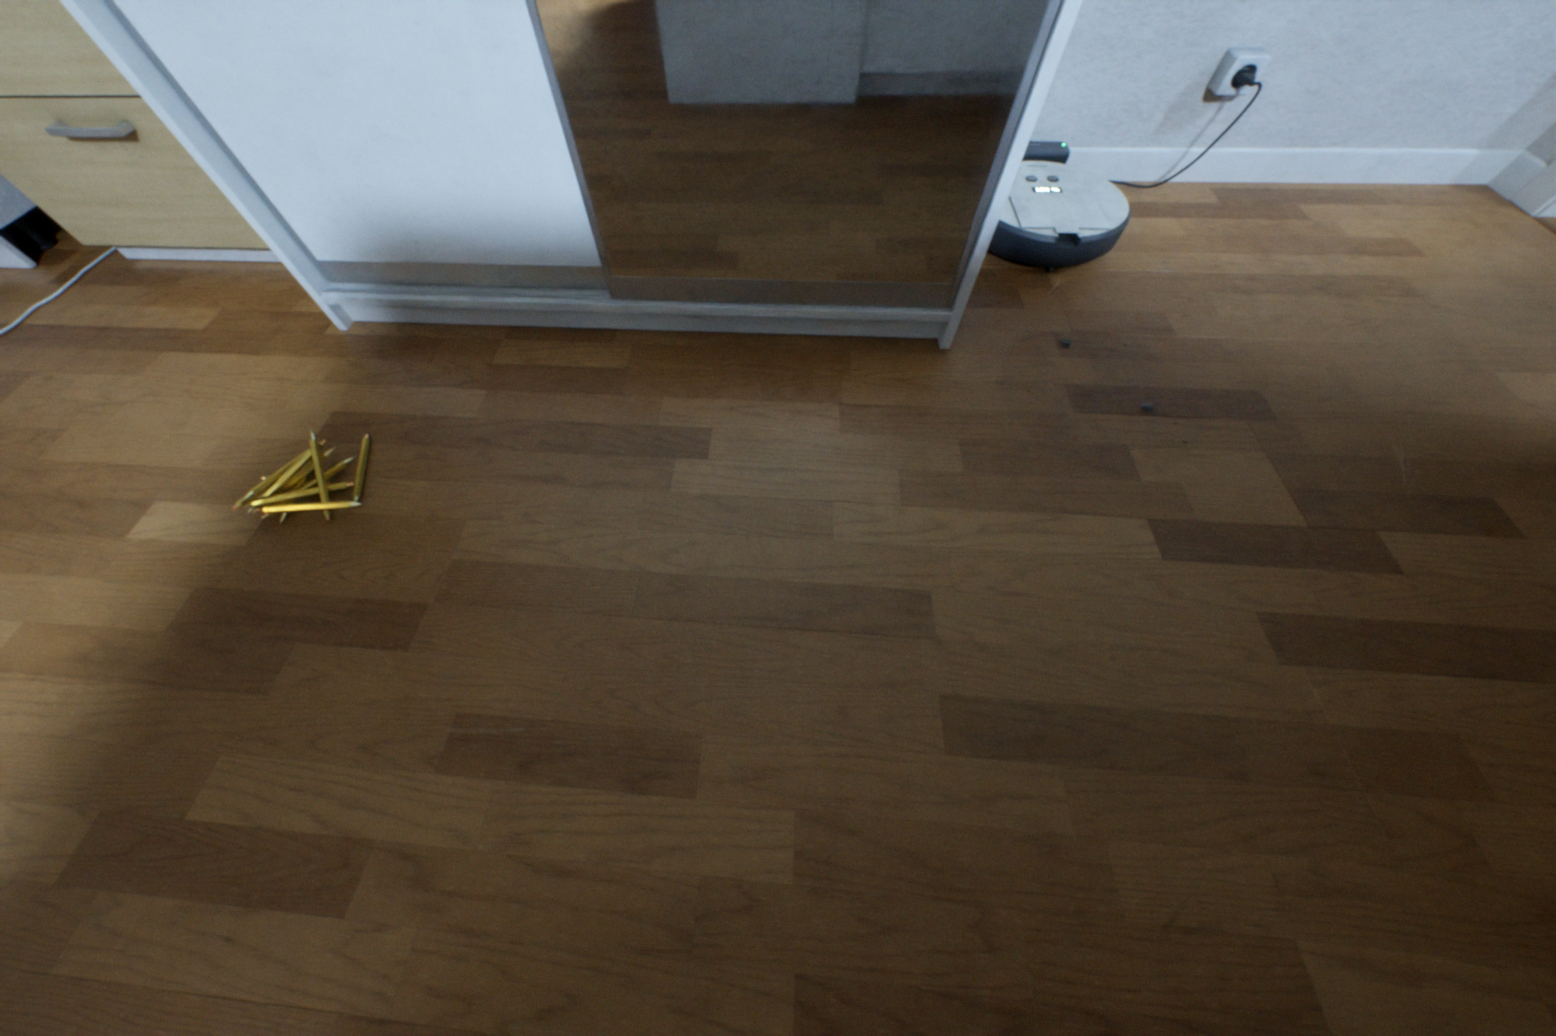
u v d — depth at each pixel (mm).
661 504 785
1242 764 573
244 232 1064
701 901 523
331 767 601
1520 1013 461
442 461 844
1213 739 587
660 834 555
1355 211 1147
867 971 490
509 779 588
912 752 590
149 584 739
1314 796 554
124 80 847
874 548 732
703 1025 473
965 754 587
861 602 689
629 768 590
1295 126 1136
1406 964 481
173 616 711
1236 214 1156
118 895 541
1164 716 602
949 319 896
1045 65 598
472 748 607
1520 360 888
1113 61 1070
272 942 516
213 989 498
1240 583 687
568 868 541
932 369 922
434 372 960
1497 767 563
